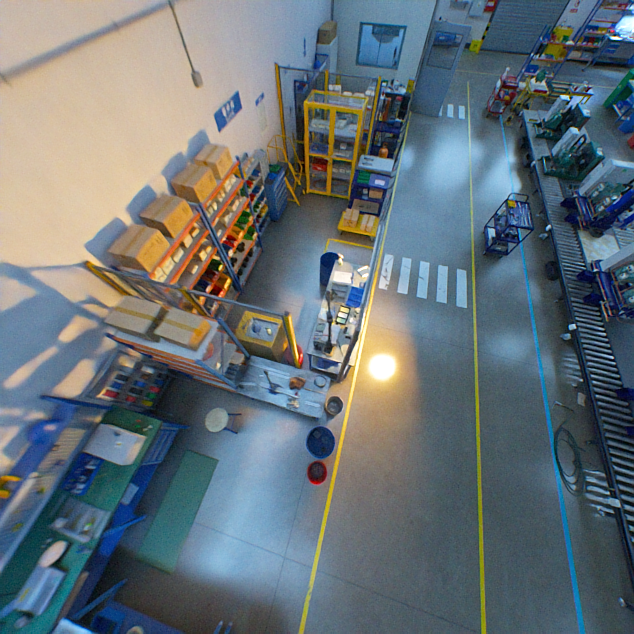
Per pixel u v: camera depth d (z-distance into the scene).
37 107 1.791
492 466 3.451
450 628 2.713
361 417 3.749
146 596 2.818
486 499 3.270
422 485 3.340
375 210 5.707
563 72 9.972
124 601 2.797
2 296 1.862
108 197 2.419
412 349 4.284
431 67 7.387
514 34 10.774
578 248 5.087
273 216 5.649
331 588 2.858
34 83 1.747
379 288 4.902
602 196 5.058
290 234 5.608
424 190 6.404
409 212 5.991
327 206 6.079
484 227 5.509
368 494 3.289
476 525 3.140
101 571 2.796
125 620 2.615
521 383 4.012
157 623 2.606
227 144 3.977
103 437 2.721
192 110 3.138
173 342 2.272
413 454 3.516
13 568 2.327
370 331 4.446
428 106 8.142
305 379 3.222
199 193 3.069
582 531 3.118
